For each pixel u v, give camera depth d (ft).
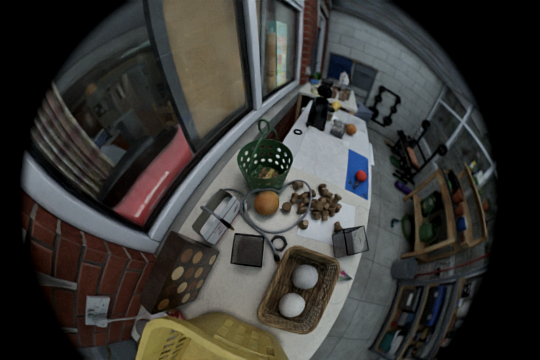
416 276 2.446
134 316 0.804
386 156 5.741
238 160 1.308
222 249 1.292
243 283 1.132
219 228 1.210
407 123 4.620
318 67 5.270
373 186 4.862
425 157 3.744
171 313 0.848
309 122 2.296
